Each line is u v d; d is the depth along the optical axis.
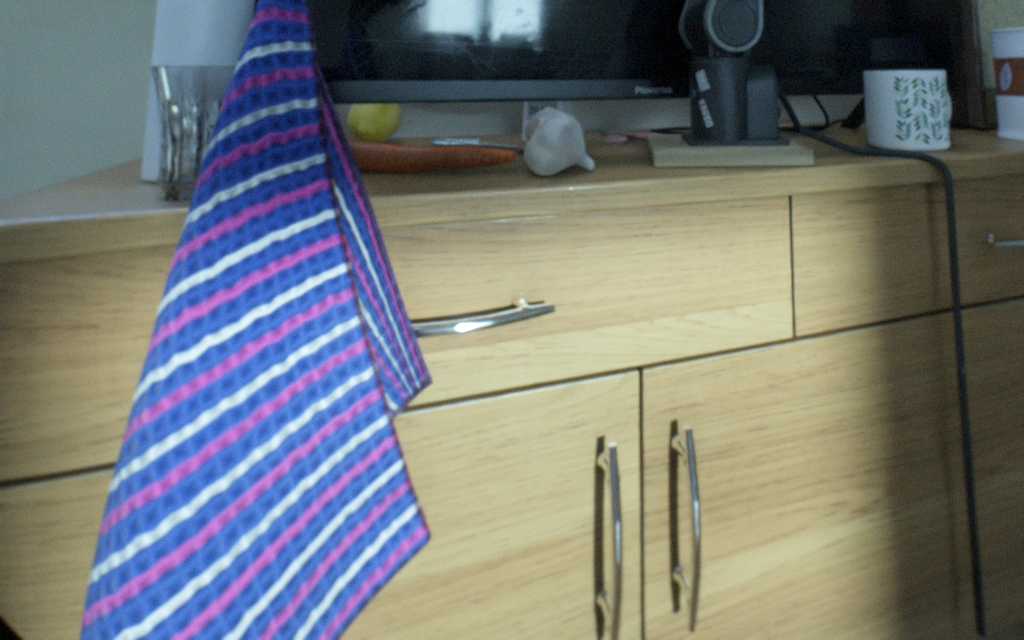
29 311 0.352
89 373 0.358
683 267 0.495
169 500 0.302
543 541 0.433
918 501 0.545
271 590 0.318
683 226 0.499
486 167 0.536
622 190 0.469
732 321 0.504
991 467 0.577
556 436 0.445
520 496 0.431
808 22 0.776
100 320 0.362
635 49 0.690
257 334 0.335
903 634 0.523
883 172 0.557
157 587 0.292
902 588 0.529
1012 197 0.628
